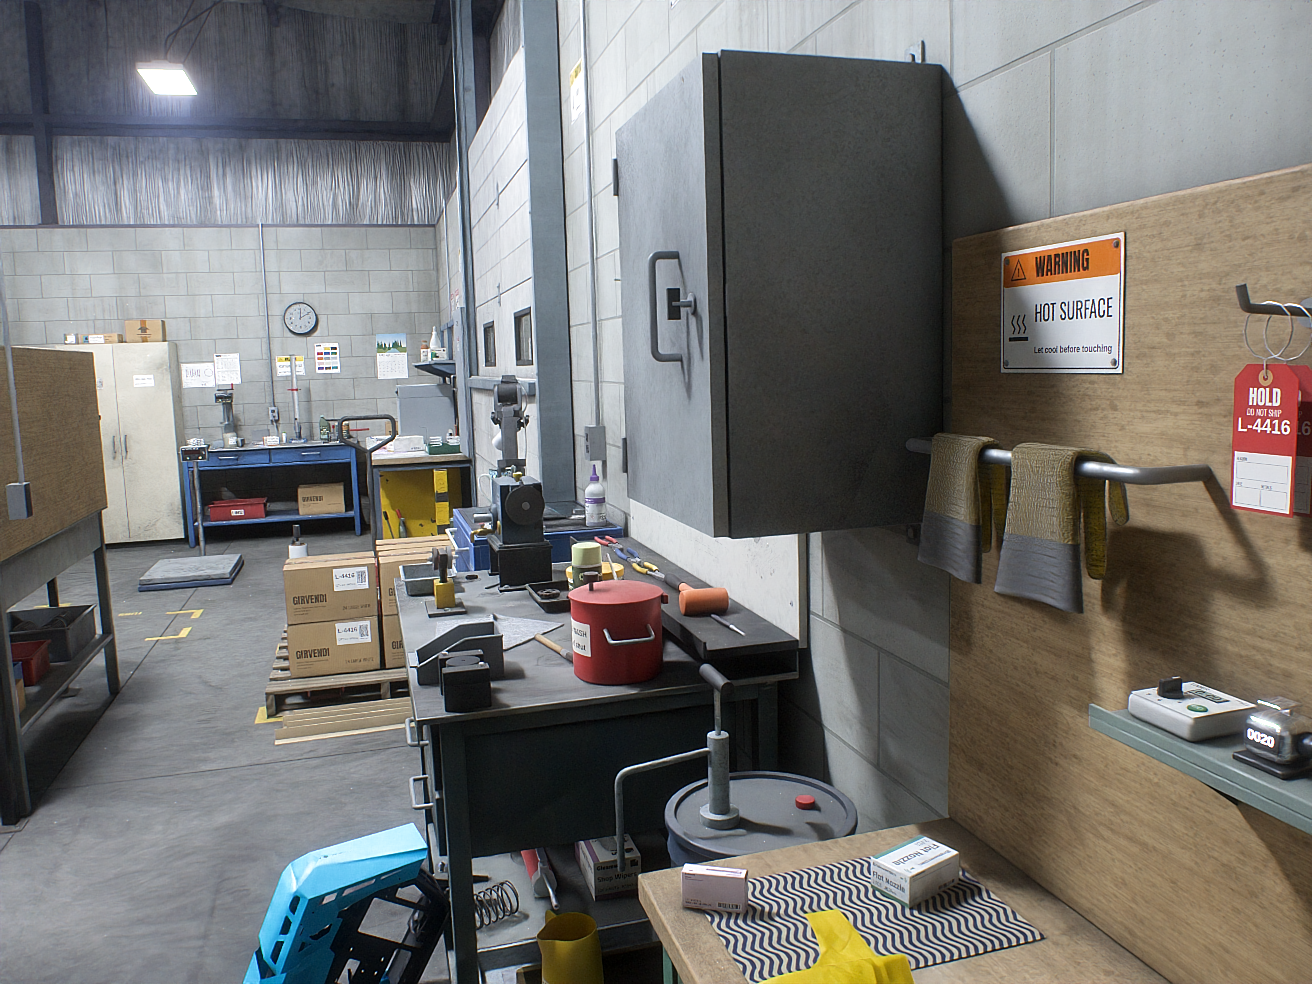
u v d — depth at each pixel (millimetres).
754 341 1277
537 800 1810
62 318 8705
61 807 3413
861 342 1320
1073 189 1089
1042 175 1137
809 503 1324
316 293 9291
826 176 1280
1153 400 952
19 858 3045
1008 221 1203
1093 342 1024
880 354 1330
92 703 4520
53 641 4129
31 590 3569
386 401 9581
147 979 2414
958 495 1129
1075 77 1072
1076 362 1051
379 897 2201
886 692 1574
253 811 3359
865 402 1332
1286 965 837
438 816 1767
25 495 3248
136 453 8575
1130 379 979
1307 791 703
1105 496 964
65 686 3861
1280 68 830
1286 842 833
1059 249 1064
